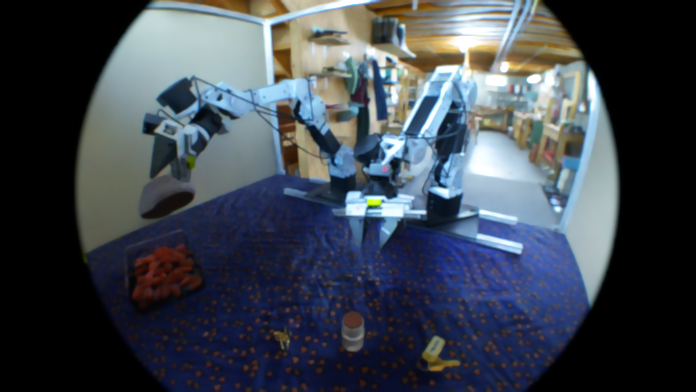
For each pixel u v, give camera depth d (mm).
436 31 3398
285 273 547
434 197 734
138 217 709
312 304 464
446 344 375
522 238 663
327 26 1987
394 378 327
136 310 416
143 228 717
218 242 660
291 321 425
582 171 598
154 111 695
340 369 342
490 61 5874
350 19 2281
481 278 520
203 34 769
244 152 1042
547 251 597
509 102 9025
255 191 1017
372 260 590
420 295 482
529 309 427
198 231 712
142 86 644
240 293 485
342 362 353
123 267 533
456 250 623
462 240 666
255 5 1788
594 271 431
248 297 476
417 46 4635
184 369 321
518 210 2710
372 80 2997
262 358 355
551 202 2883
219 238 679
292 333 401
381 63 3152
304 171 2174
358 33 2472
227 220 780
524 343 359
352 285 512
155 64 660
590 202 534
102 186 598
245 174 1069
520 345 357
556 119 4750
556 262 551
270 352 366
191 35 733
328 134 757
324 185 1009
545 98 6177
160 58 669
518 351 347
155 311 422
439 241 664
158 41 646
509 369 319
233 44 881
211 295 476
